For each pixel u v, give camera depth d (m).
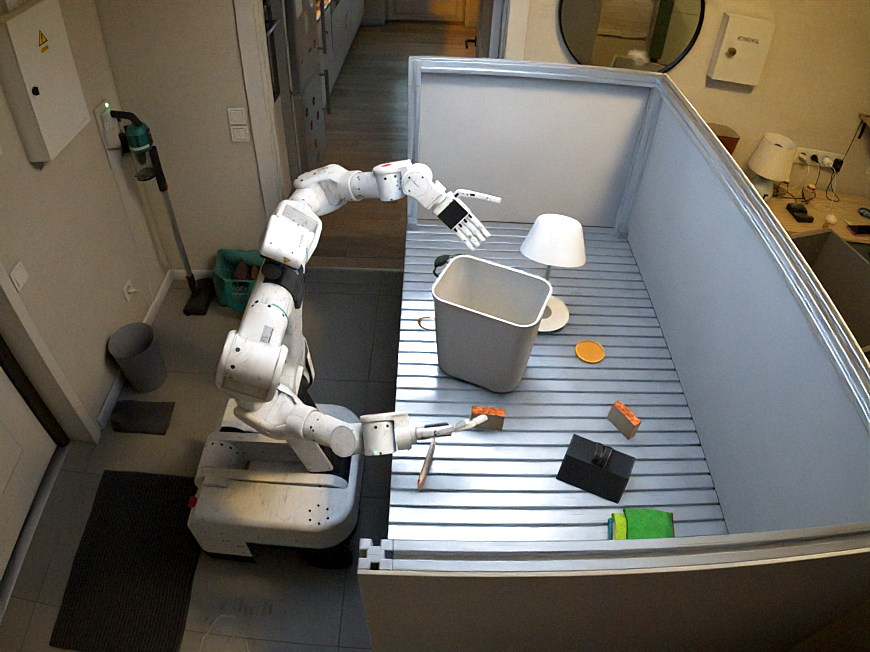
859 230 2.384
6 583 1.885
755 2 2.046
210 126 2.528
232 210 2.862
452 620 0.768
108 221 2.445
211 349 2.821
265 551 2.108
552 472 1.483
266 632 1.889
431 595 0.693
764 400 1.245
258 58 2.295
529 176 2.116
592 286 2.010
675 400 1.661
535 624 0.786
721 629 0.863
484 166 2.089
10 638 1.745
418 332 1.824
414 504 1.408
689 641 0.904
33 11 1.576
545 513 1.400
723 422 1.432
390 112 4.754
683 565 0.657
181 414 2.535
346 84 5.175
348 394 2.659
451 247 2.135
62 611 1.842
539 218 1.662
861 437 0.908
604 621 0.787
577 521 1.385
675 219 1.767
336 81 5.225
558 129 1.978
